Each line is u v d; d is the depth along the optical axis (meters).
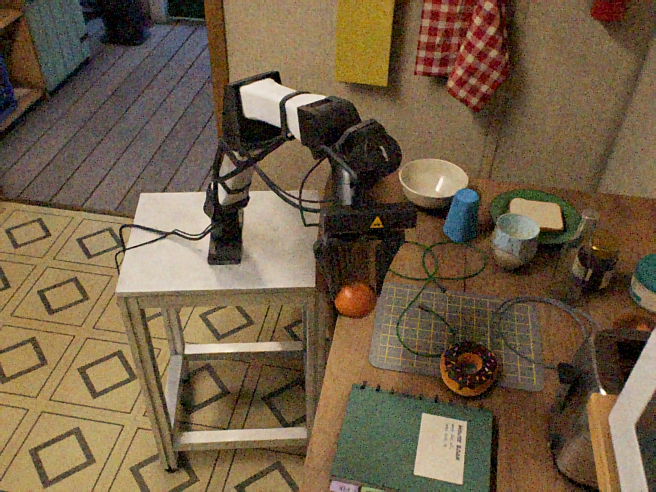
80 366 2.051
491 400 1.064
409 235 1.387
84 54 3.600
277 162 2.292
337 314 1.235
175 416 1.766
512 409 1.052
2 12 3.019
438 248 1.356
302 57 2.020
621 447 0.560
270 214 1.527
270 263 1.396
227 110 1.100
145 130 3.159
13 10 3.041
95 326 2.181
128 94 3.436
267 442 1.713
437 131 2.105
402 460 0.956
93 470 1.778
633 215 1.457
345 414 1.015
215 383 2.012
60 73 3.389
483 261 1.328
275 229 1.485
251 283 1.347
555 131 2.034
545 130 2.037
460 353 1.091
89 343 2.124
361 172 0.874
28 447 1.828
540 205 1.440
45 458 1.803
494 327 1.185
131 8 3.792
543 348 1.152
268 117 1.036
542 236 1.385
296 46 2.001
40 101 3.356
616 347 0.902
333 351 1.137
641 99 1.821
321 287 1.151
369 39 1.882
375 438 0.983
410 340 1.157
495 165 2.148
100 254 2.460
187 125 3.204
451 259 1.330
